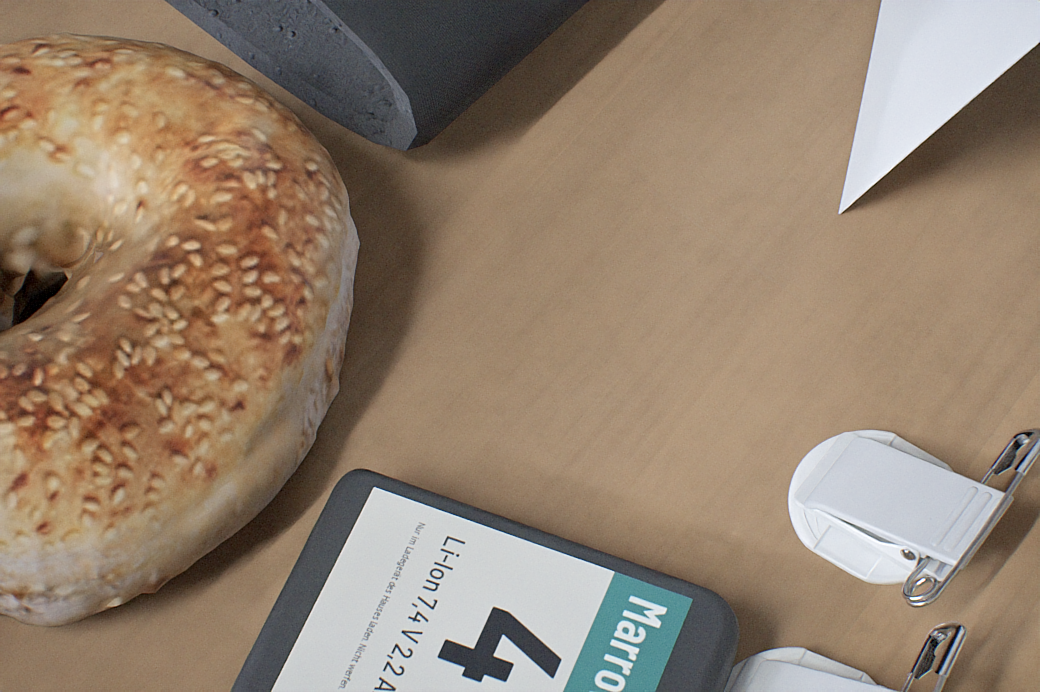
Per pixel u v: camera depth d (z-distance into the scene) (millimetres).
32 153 400
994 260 437
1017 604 399
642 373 420
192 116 405
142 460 374
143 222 394
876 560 401
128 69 408
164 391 379
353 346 420
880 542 399
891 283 433
